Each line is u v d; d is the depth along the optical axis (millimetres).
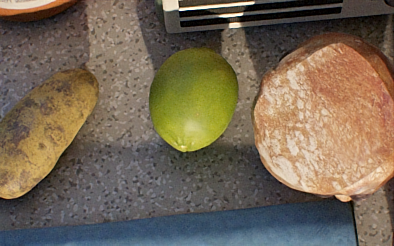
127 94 772
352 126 693
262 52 782
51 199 744
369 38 784
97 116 766
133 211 739
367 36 785
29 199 744
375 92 687
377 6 765
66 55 785
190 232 714
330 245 711
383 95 686
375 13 774
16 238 714
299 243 711
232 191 743
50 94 736
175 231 714
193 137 718
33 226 737
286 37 786
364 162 694
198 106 710
